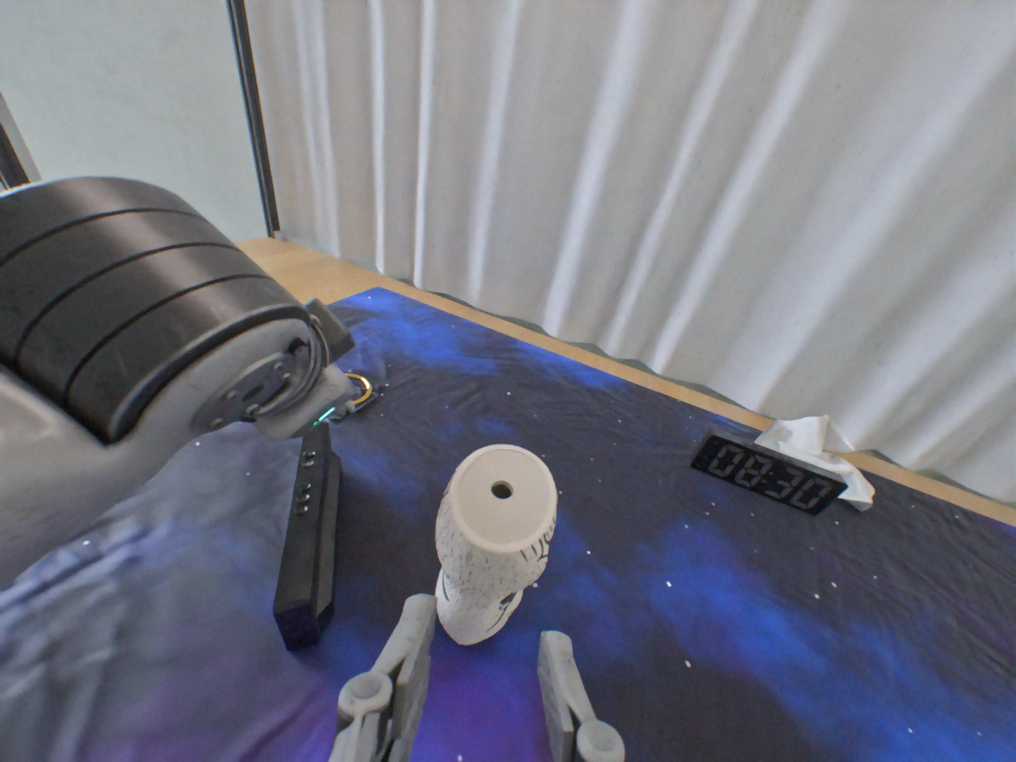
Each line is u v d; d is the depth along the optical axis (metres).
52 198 0.090
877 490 0.526
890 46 0.413
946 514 0.514
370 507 0.334
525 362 0.605
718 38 0.456
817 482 0.428
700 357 0.647
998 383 0.504
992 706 0.308
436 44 0.544
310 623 0.227
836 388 0.605
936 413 0.557
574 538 0.353
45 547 0.097
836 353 0.562
